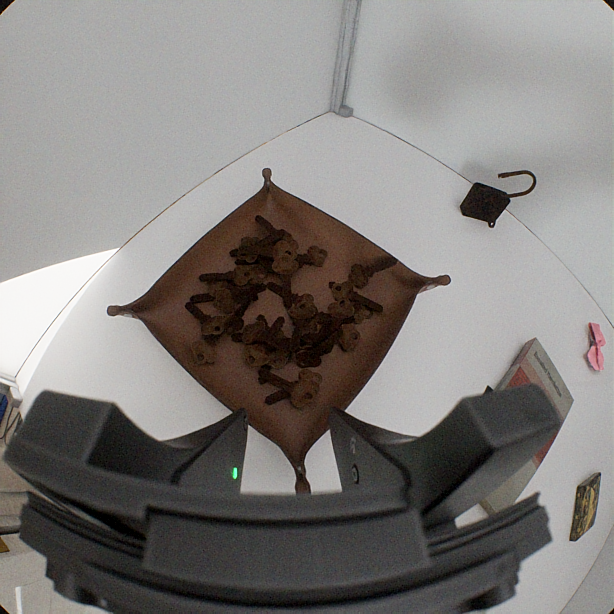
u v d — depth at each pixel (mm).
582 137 183
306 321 263
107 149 195
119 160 217
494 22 148
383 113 397
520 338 279
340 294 277
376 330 263
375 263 280
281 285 283
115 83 148
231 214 272
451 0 155
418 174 378
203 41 179
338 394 233
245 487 206
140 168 247
